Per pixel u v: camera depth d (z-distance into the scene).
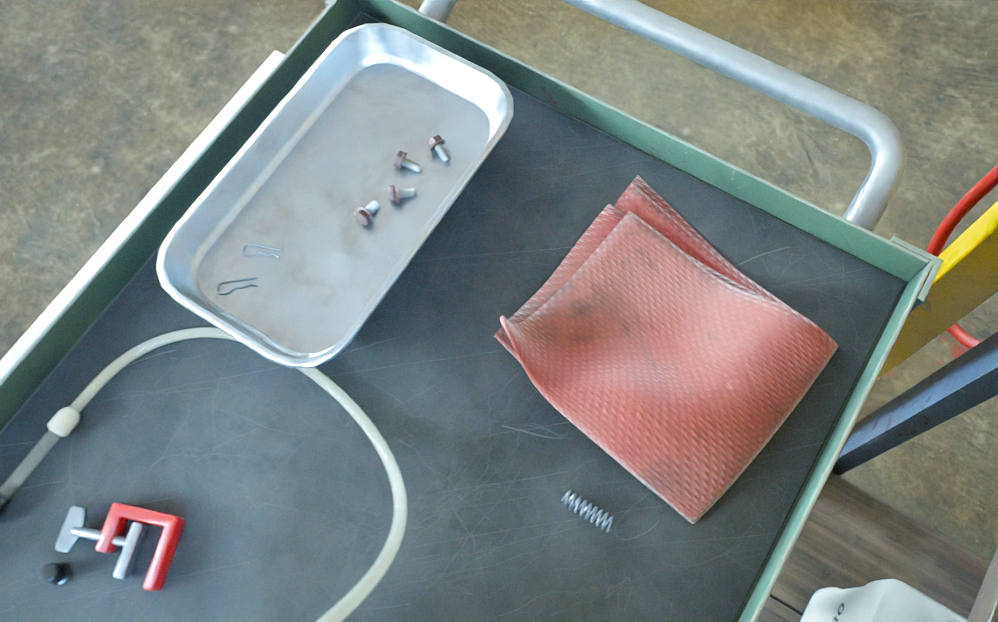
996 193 1.461
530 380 0.510
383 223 0.535
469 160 0.550
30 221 1.510
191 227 0.519
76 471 0.499
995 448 1.296
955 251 0.629
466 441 0.497
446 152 0.548
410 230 0.532
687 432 0.468
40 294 1.455
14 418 0.512
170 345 0.527
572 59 1.601
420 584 0.467
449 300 0.531
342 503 0.486
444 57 0.555
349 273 0.523
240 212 0.542
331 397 0.510
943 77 1.555
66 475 0.498
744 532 0.472
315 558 0.475
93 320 0.535
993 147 1.495
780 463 0.485
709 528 0.473
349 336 0.481
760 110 1.542
